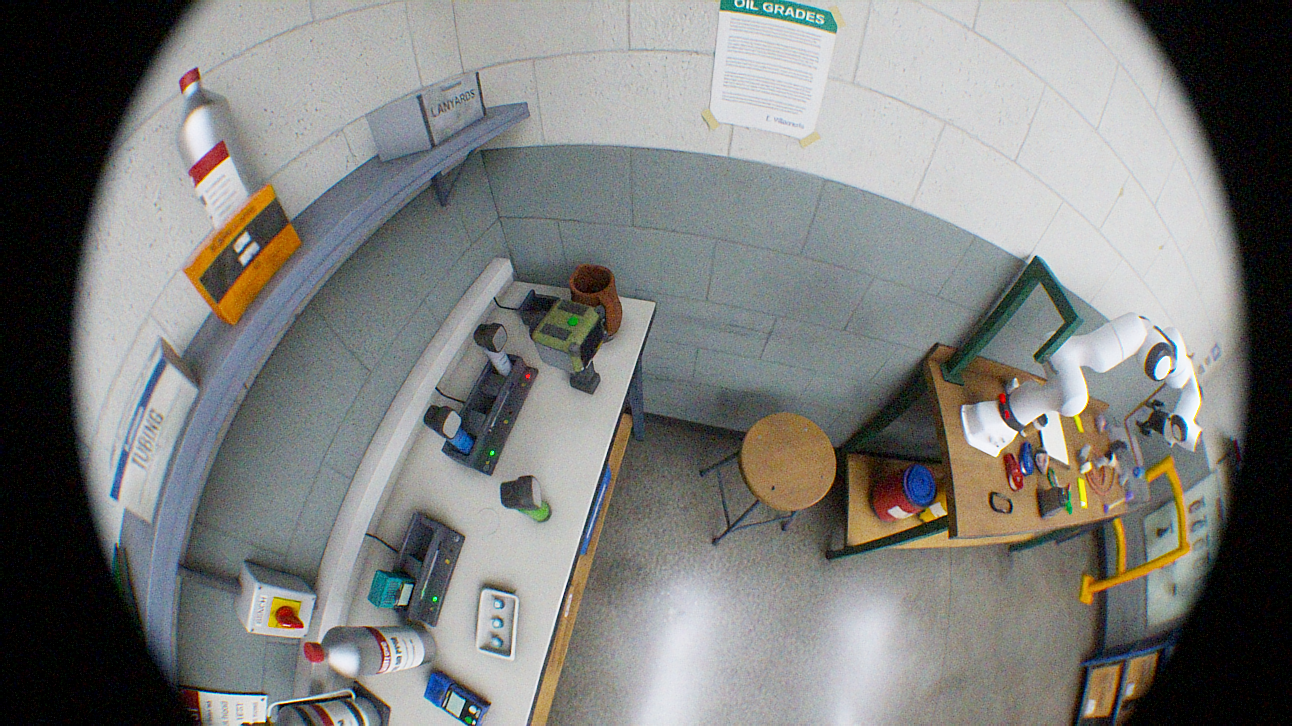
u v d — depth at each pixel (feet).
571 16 1.410
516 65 1.717
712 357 3.940
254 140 0.552
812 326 3.180
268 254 0.616
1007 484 2.052
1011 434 2.071
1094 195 0.956
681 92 1.788
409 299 2.064
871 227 2.193
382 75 1.120
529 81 1.823
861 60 1.290
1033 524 1.742
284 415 1.103
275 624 0.600
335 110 0.947
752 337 3.520
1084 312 1.706
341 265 1.404
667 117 1.952
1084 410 2.465
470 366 2.702
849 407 4.112
